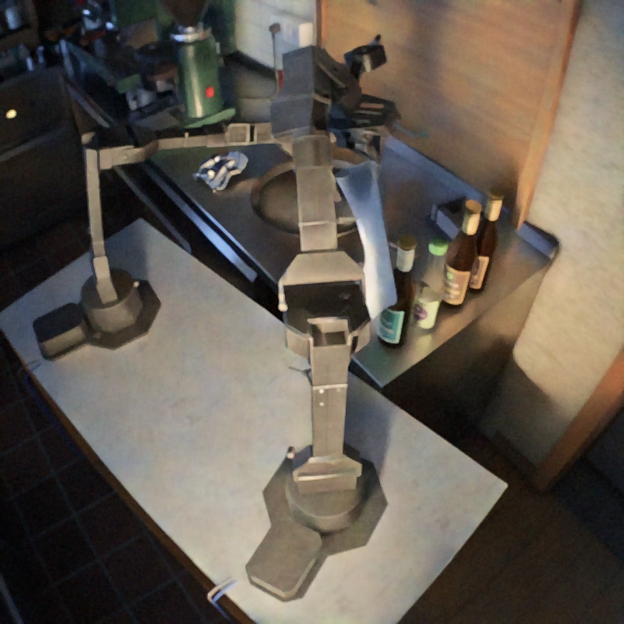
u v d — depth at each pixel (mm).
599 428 1436
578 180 1148
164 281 1282
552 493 1800
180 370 1116
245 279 1494
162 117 1718
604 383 1335
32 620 1236
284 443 1005
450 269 1128
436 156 1482
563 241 1275
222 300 1239
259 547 864
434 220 1385
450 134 1393
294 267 643
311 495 852
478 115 1278
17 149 2382
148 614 1559
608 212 1116
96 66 1919
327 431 734
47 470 1899
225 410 1053
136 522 1778
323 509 836
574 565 1609
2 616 1059
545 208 1276
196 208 1491
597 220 1154
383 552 861
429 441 998
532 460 1790
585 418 1454
